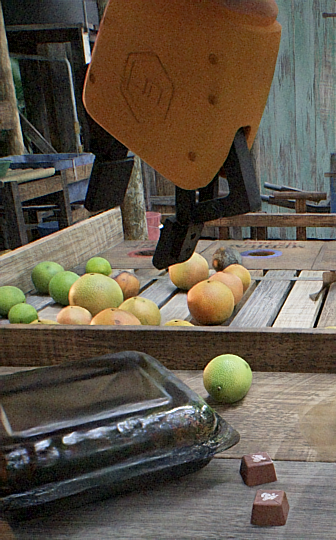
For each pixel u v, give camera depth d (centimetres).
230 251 132.3
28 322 102.4
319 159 538.7
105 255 154.1
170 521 52.8
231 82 35.2
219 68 34.8
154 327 81.3
